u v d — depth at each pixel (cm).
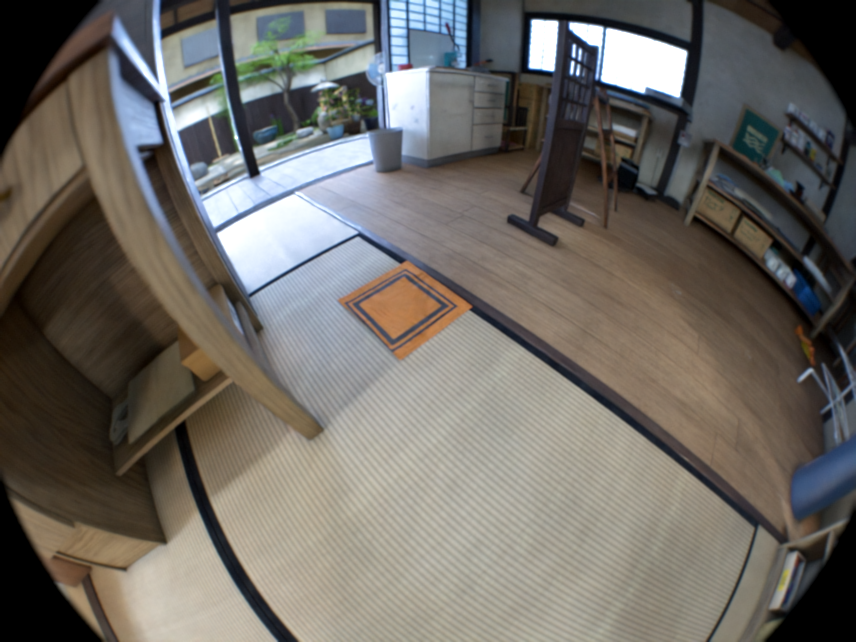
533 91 192.7
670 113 132.0
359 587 31.3
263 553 32.8
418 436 53.8
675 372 60.3
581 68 59.9
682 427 48.4
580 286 86.0
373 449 51.6
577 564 32.3
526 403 58.3
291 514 40.2
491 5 129.7
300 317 76.9
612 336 70.8
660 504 36.6
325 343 70.3
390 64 136.5
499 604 28.7
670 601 17.5
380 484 46.5
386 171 167.9
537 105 203.8
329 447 51.3
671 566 24.5
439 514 42.5
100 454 21.6
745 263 116.8
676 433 47.7
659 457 44.6
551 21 144.2
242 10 77.7
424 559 36.2
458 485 46.5
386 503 43.9
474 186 146.2
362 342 70.6
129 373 41.5
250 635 16.7
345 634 23.0
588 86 68.9
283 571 31.0
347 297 82.2
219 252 56.7
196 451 45.4
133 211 11.4
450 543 38.4
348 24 468.9
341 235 108.9
